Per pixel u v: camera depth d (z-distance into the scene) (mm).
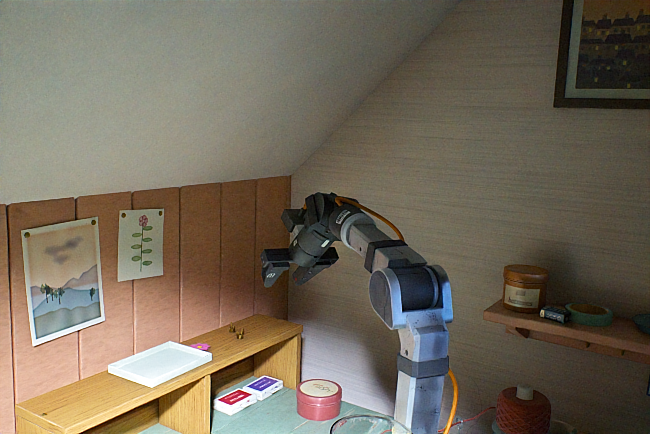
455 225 1390
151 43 875
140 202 1226
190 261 1356
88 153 1015
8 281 1021
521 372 1345
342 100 1408
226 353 1270
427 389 812
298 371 1472
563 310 1188
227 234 1446
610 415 1255
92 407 1025
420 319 811
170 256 1307
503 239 1334
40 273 1064
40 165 969
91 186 1106
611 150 1200
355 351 1574
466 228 1377
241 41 994
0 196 978
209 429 1234
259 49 1042
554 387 1310
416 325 804
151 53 893
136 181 1183
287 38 1063
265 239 1563
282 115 1299
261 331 1404
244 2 916
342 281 1572
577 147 1233
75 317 1128
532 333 1308
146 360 1214
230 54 1007
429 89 1388
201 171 1305
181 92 1018
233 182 1442
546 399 1132
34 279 1057
